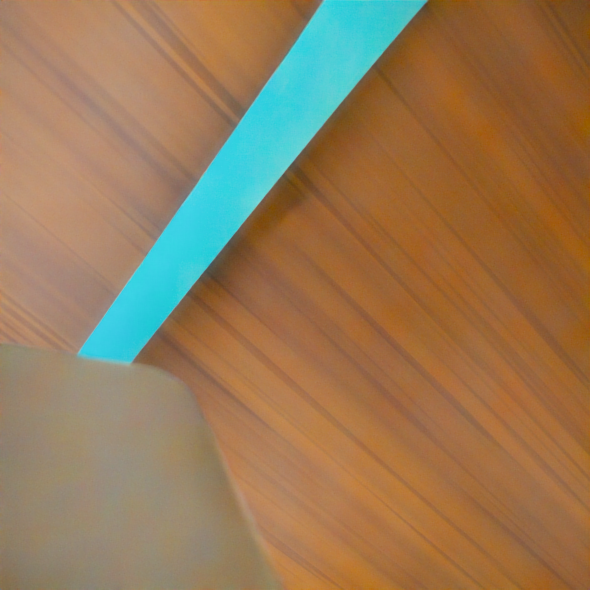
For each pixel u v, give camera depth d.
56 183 0.099
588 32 0.108
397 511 0.131
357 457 0.125
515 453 0.132
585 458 0.136
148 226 0.104
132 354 0.099
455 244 0.115
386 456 0.127
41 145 0.097
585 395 0.131
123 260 0.105
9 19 0.091
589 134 0.113
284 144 0.098
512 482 0.134
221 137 0.102
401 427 0.125
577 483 0.138
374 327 0.117
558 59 0.108
